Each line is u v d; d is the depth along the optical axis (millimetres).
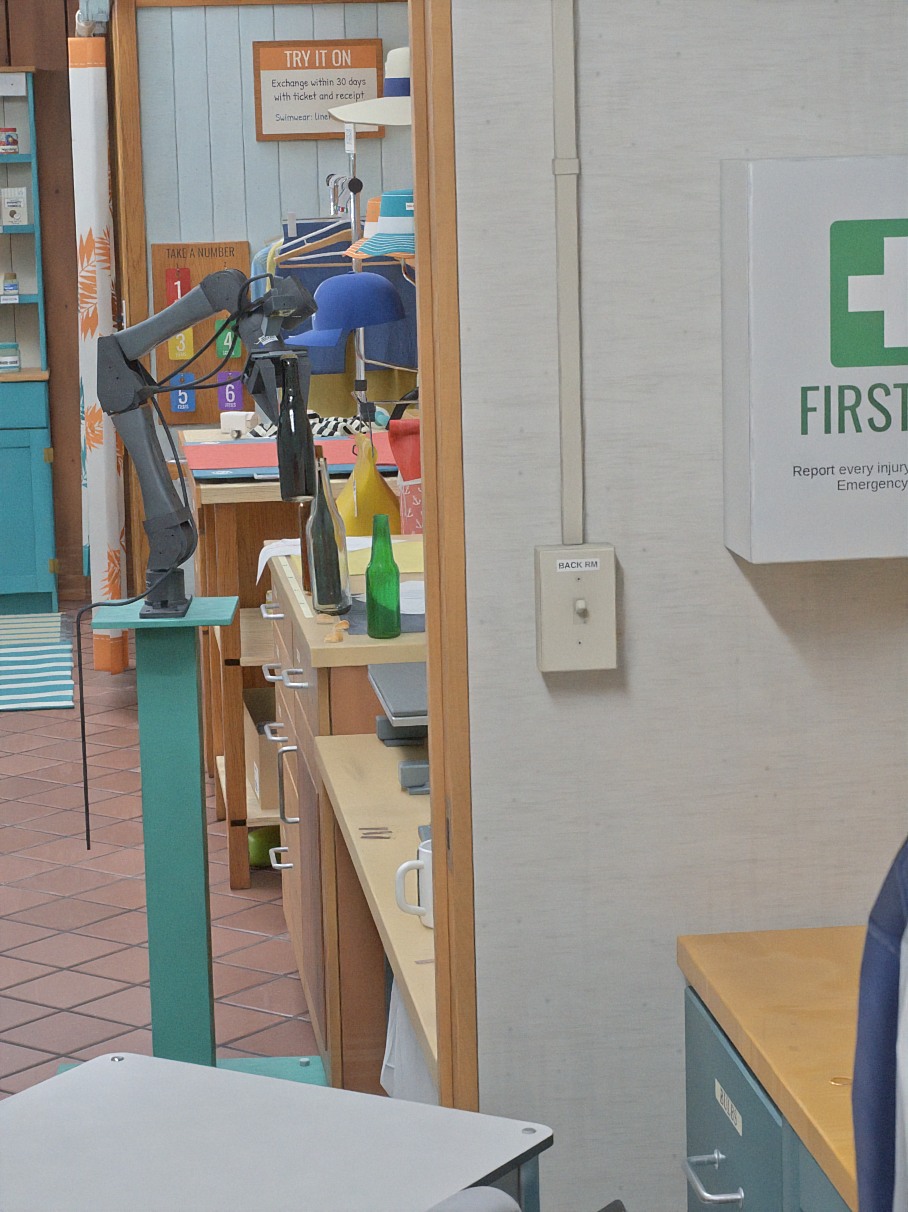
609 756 2848
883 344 2686
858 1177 1304
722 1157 2706
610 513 2811
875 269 2674
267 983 5912
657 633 2834
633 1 2738
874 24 2768
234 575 6532
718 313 2793
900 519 2714
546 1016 2881
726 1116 2679
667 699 2846
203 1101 2487
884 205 2666
